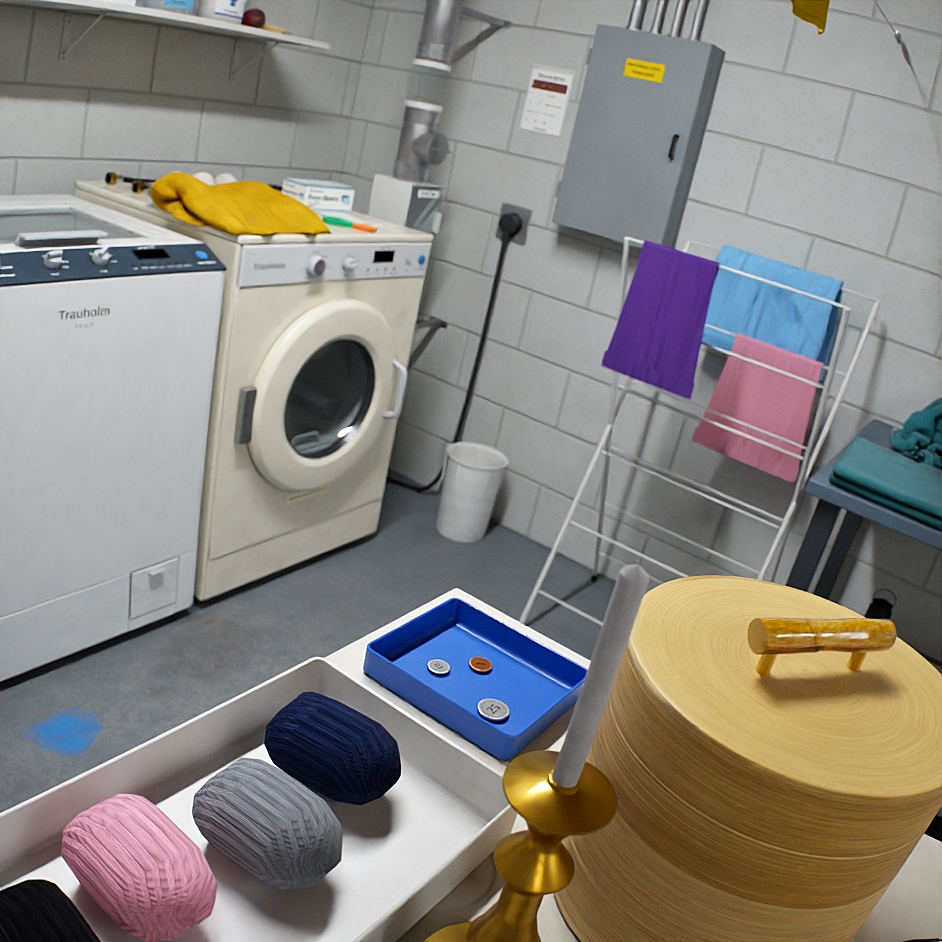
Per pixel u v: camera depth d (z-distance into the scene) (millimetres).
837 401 2103
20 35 1942
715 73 2250
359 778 499
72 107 2158
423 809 537
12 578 1642
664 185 2335
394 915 418
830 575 2315
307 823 441
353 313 2152
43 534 1672
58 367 1562
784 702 419
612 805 355
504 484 2975
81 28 2074
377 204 2569
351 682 588
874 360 2209
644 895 421
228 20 2237
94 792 460
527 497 2932
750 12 2186
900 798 363
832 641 436
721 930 401
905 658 483
